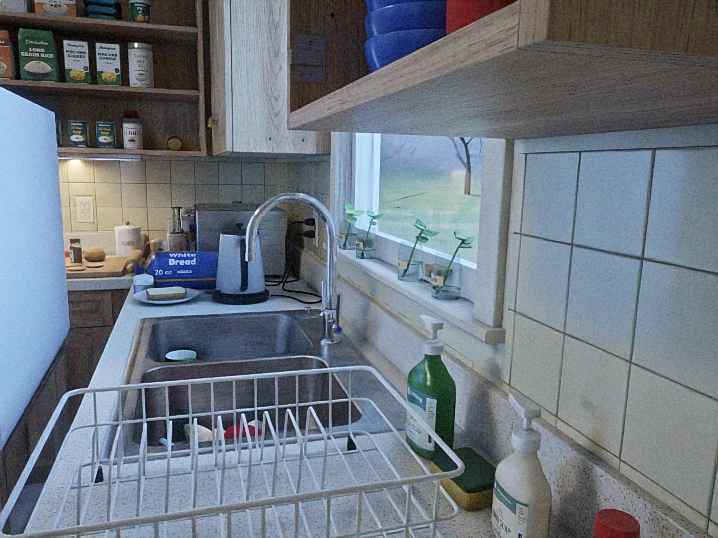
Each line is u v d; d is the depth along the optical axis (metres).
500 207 0.806
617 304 0.609
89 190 2.587
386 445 0.870
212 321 1.579
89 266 2.182
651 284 0.563
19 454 2.134
